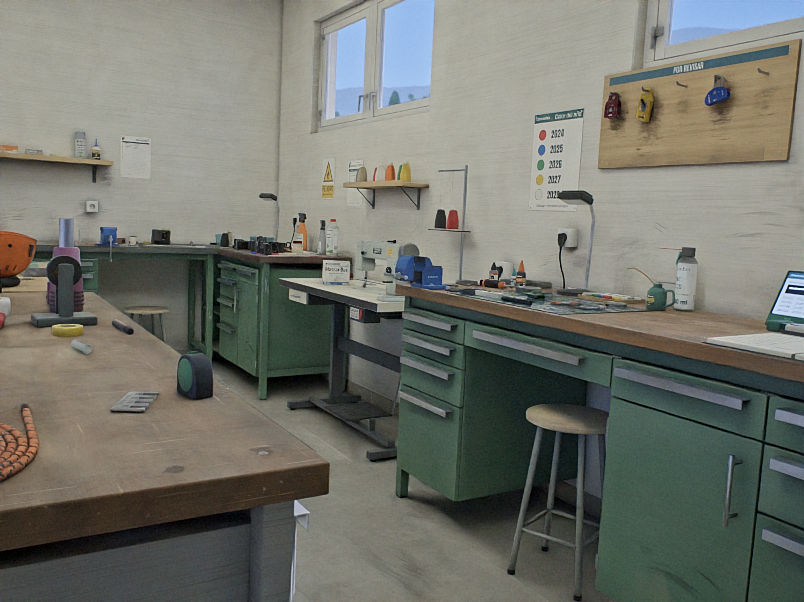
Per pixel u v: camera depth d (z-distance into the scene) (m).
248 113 5.638
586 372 2.071
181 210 5.464
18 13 4.764
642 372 1.877
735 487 1.676
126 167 5.224
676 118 2.551
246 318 4.635
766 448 1.608
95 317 1.705
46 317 1.654
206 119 5.477
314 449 3.607
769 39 2.331
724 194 2.413
